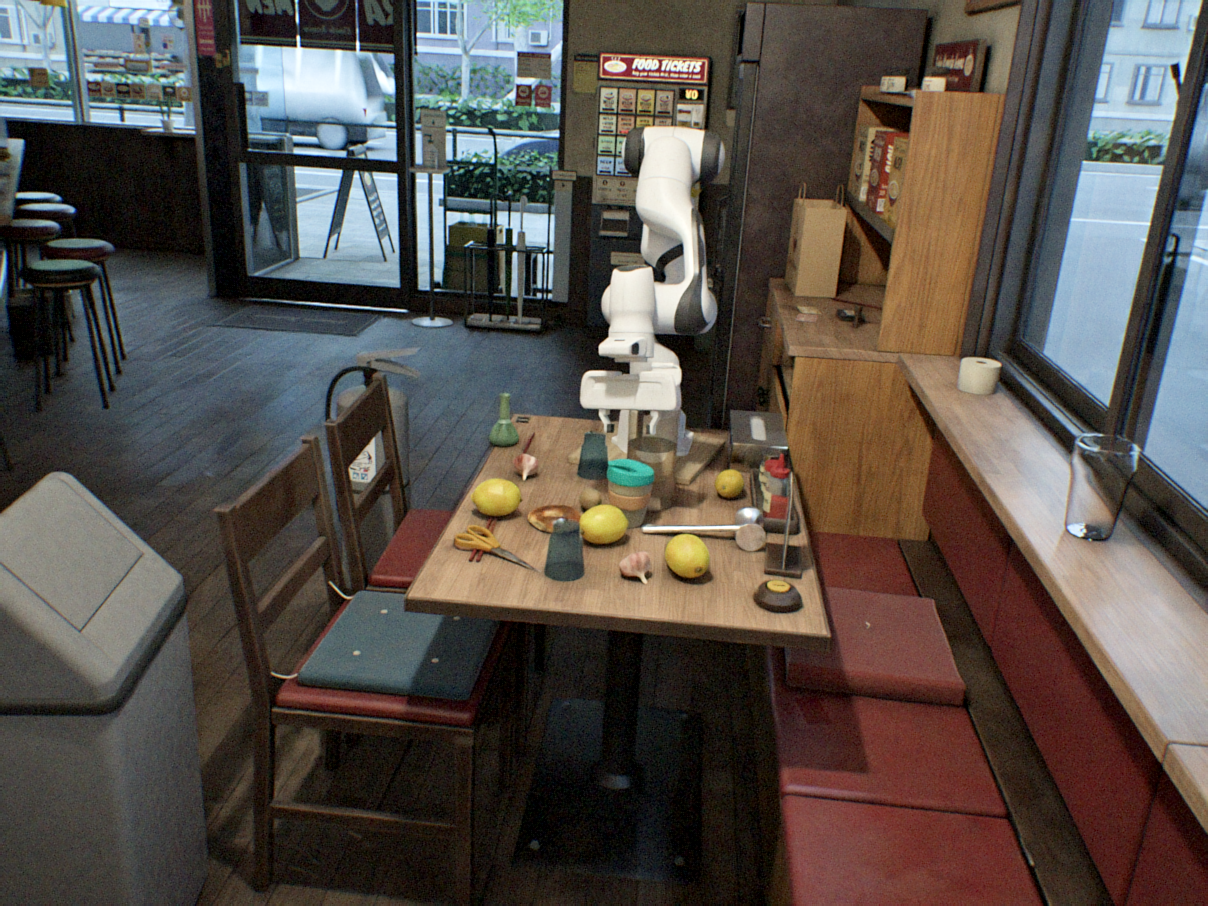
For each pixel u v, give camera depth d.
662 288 2.025
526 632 2.336
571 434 2.514
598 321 6.264
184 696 1.866
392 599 2.163
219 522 1.766
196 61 6.348
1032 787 1.767
